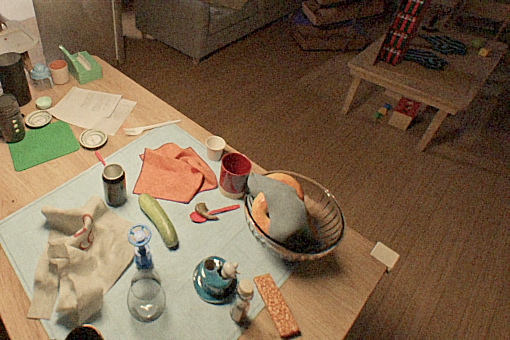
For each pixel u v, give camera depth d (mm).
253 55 3001
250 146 2115
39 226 932
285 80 2679
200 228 914
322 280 800
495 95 2451
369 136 2156
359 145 2096
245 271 820
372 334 1302
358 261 833
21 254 870
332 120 2287
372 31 3304
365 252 851
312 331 718
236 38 3001
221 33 2814
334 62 2871
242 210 955
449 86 1886
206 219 935
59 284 808
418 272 1481
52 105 1367
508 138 2109
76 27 2556
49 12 2429
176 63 2928
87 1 2471
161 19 2874
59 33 2540
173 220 935
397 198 1784
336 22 2858
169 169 1070
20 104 1349
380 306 1378
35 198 1008
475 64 2064
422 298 1398
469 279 1452
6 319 752
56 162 1120
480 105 2370
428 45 2264
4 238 907
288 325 715
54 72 1440
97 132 1214
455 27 3324
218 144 1118
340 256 844
